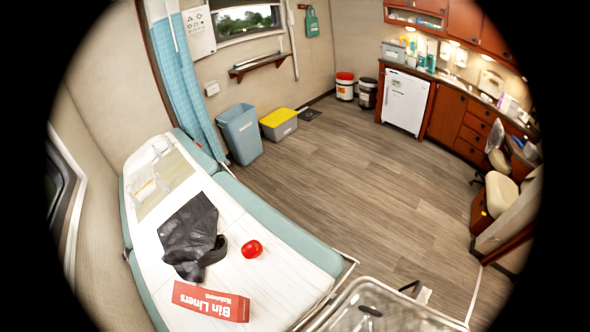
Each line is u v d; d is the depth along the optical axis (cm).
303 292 38.8
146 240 50.8
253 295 39.0
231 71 147.1
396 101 181.5
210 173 74.5
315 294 38.4
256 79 181.7
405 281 93.8
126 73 71.1
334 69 276.2
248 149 185.8
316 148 201.0
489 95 105.0
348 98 268.3
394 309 22.8
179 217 57.8
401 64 149.5
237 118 157.2
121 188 75.3
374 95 235.6
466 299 61.5
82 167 43.6
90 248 27.7
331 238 130.0
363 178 165.2
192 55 111.6
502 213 61.9
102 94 61.5
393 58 151.5
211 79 143.2
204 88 142.2
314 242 49.1
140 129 102.6
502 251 54.1
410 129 189.2
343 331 22.0
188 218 57.3
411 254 107.2
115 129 82.7
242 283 41.5
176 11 63.5
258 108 204.1
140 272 41.0
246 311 33.8
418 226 121.6
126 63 66.8
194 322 31.5
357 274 107.1
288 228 53.0
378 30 175.1
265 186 172.0
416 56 158.7
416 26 116.1
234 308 30.4
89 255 25.2
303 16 172.9
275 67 191.4
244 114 161.2
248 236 51.8
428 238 111.7
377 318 22.4
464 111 123.7
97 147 71.4
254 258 44.9
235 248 49.2
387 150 187.7
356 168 174.7
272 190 167.9
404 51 139.2
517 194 61.0
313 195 159.2
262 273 43.5
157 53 83.4
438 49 131.1
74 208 26.2
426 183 149.2
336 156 189.1
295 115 214.9
